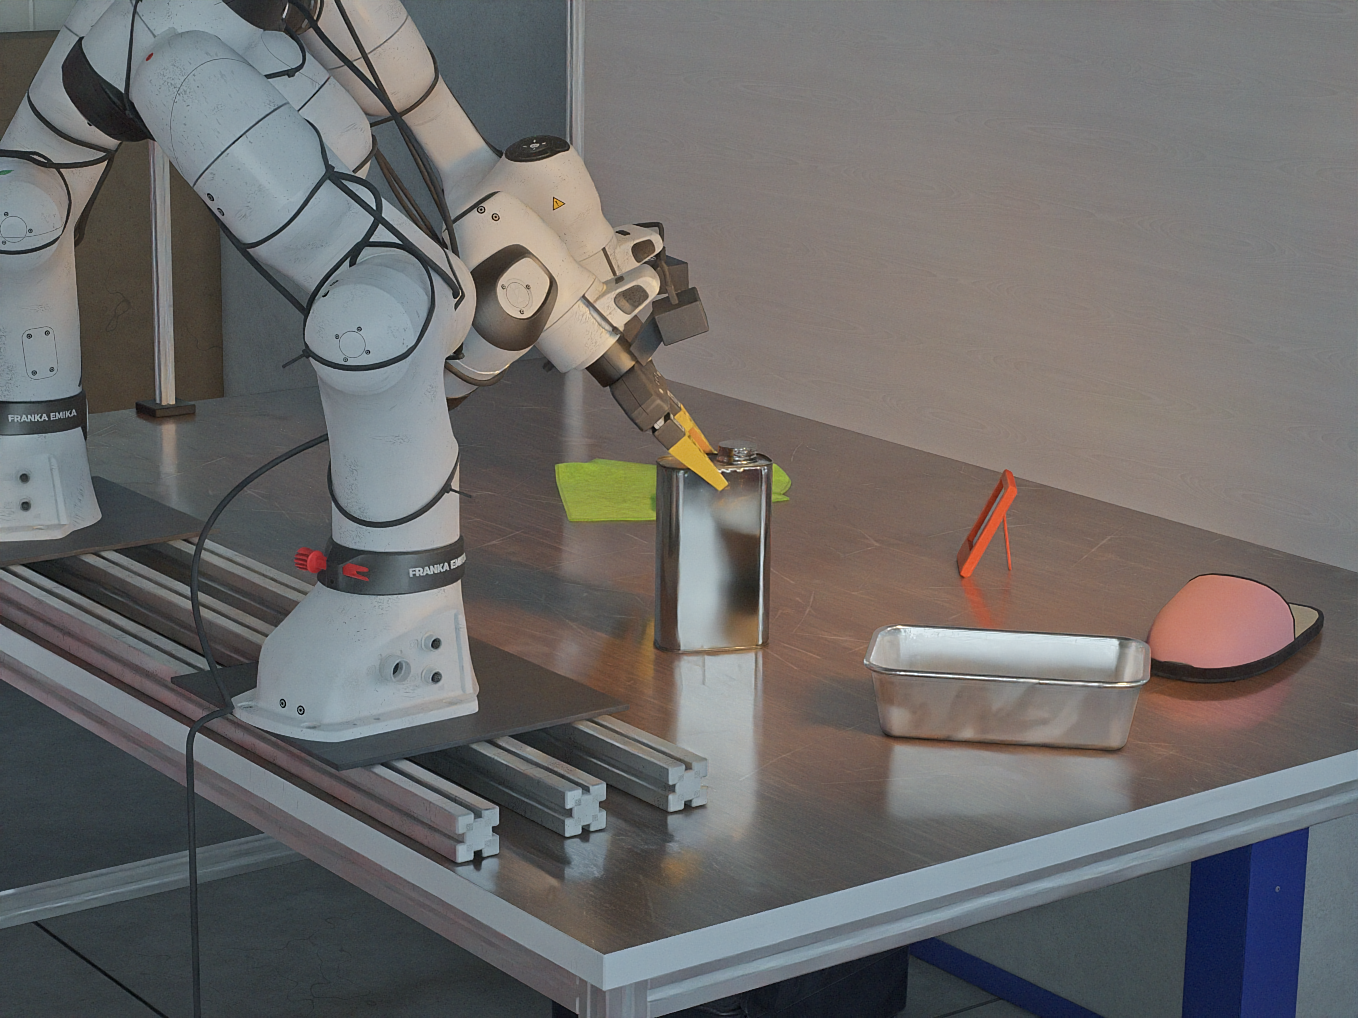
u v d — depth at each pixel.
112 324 5.731
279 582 2.986
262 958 4.332
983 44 3.591
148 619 2.948
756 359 4.034
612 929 2.199
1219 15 3.280
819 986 3.844
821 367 3.924
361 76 2.582
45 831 4.834
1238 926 3.825
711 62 4.026
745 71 3.969
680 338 2.814
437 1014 4.147
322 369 2.430
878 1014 4.109
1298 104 3.206
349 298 2.410
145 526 3.160
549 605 3.053
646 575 3.173
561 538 3.321
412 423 2.483
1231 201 3.303
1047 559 3.263
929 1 3.658
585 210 3.238
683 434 2.810
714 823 2.425
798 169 3.907
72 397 3.127
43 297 3.063
